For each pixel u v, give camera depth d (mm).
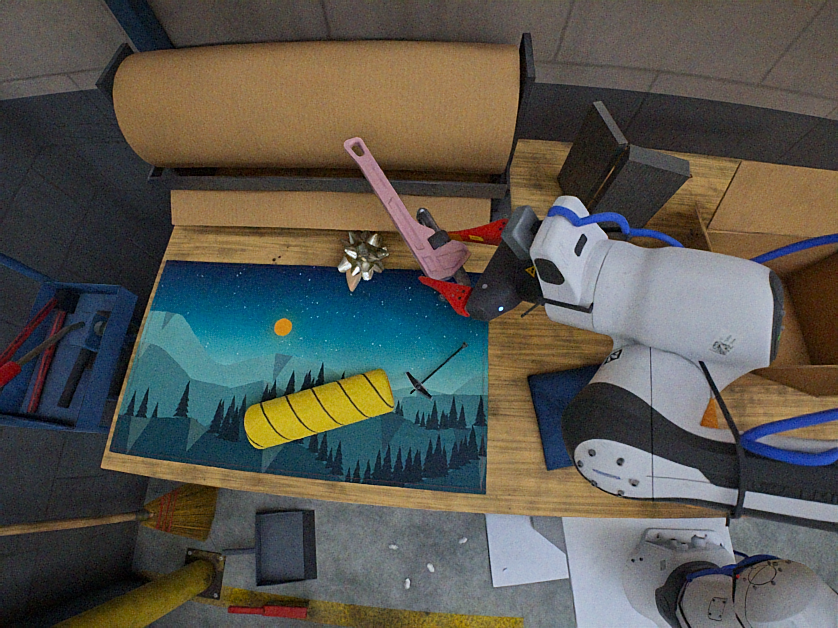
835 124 644
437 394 603
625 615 593
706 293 243
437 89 468
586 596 607
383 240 708
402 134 502
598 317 304
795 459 183
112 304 802
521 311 651
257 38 610
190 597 1081
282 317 656
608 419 259
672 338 266
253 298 671
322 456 572
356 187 585
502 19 559
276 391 610
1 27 558
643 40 563
